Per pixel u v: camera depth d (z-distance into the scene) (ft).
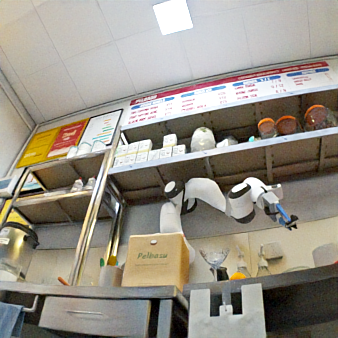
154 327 2.554
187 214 5.343
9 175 8.531
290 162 4.922
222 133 6.172
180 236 3.152
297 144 4.610
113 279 3.036
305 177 4.982
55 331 2.750
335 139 4.452
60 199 5.336
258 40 7.803
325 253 3.459
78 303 2.737
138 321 2.434
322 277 2.172
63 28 7.794
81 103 9.851
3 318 2.793
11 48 8.222
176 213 4.766
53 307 2.771
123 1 7.200
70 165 6.288
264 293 2.392
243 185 4.022
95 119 9.145
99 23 7.700
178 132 6.308
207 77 8.906
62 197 5.284
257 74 8.120
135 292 2.653
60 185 6.942
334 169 4.871
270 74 7.920
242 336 2.004
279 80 7.559
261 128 5.240
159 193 5.760
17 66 8.738
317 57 7.967
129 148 5.740
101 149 6.373
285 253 4.145
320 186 4.798
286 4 6.878
